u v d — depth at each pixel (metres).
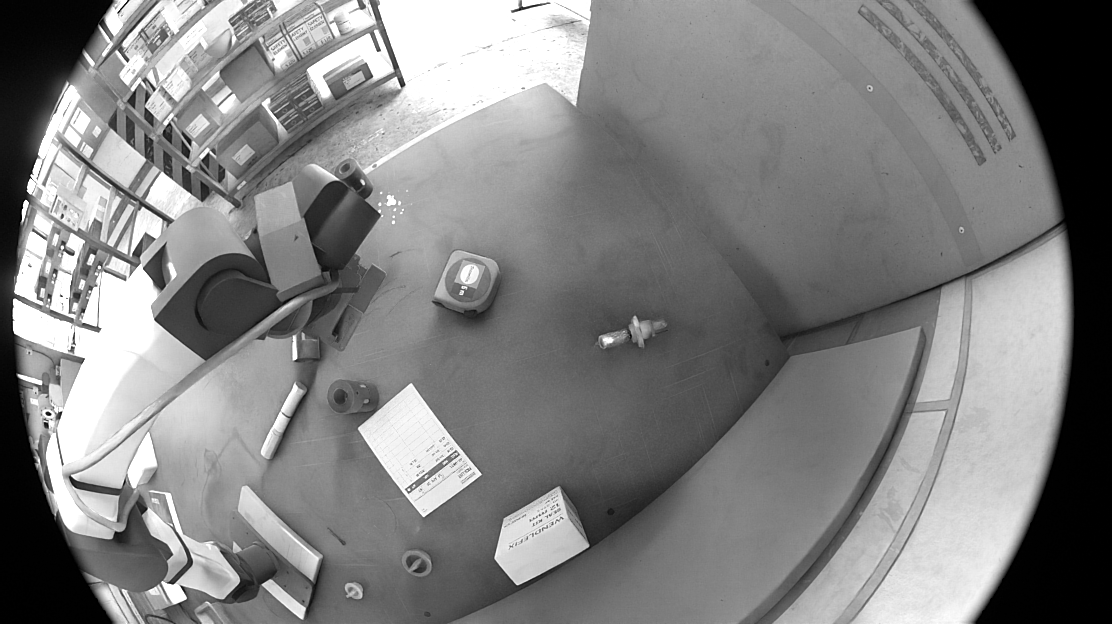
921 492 0.081
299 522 0.316
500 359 0.390
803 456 0.214
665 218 0.447
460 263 0.377
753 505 0.215
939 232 0.152
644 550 0.265
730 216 0.482
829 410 0.232
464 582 0.314
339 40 1.112
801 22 0.166
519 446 0.365
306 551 0.292
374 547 0.319
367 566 0.309
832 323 0.390
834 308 0.368
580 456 0.364
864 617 0.050
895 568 0.059
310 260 0.152
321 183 0.153
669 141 0.494
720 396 0.385
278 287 0.140
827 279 0.359
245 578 0.181
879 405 0.169
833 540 0.124
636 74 0.441
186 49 0.837
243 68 0.849
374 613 0.286
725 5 0.226
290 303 0.144
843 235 0.297
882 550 0.079
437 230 0.430
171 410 0.329
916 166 0.148
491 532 0.336
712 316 0.412
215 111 0.916
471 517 0.340
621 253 0.429
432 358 0.387
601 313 0.408
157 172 1.469
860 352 0.249
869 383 0.201
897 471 0.116
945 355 0.127
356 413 0.365
